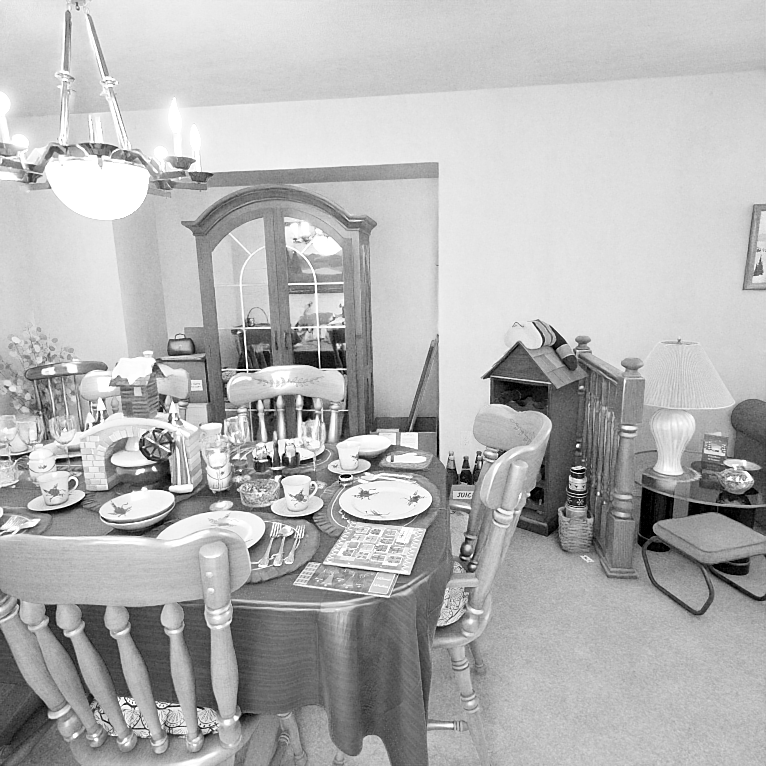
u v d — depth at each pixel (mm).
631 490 2442
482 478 1792
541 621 2211
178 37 2290
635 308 3174
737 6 2151
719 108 2920
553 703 1795
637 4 2107
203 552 914
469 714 1511
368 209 3753
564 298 3208
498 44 2436
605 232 3109
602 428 2798
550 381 2735
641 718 1730
